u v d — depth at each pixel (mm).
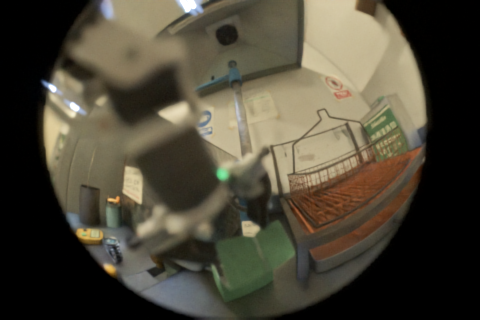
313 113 580
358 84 461
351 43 355
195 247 54
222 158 342
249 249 68
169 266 73
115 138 328
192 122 60
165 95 53
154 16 1071
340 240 73
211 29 736
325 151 460
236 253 62
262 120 683
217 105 887
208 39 812
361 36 234
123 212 178
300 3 319
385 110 169
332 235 64
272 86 788
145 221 145
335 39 494
